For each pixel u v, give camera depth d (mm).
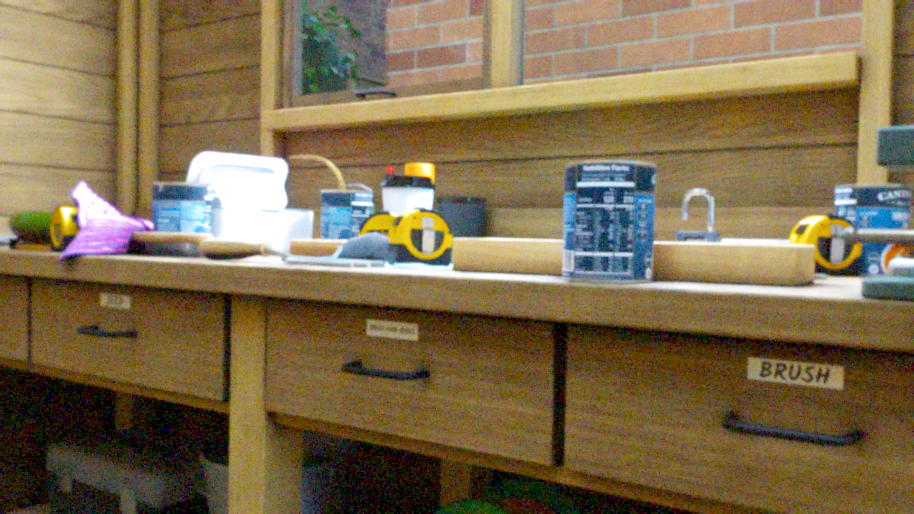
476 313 837
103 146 2101
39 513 1855
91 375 1285
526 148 1521
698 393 738
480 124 1578
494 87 1518
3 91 1897
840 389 671
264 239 1408
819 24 2197
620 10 2517
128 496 1580
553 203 1490
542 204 1503
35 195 1966
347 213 1413
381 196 1723
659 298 725
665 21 2437
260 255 1094
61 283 1328
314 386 1011
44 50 1971
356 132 1759
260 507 1077
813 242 1004
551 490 1239
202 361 1131
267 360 1057
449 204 1425
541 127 1502
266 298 1068
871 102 1163
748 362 712
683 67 2408
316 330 1007
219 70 2007
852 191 1045
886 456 652
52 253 1303
